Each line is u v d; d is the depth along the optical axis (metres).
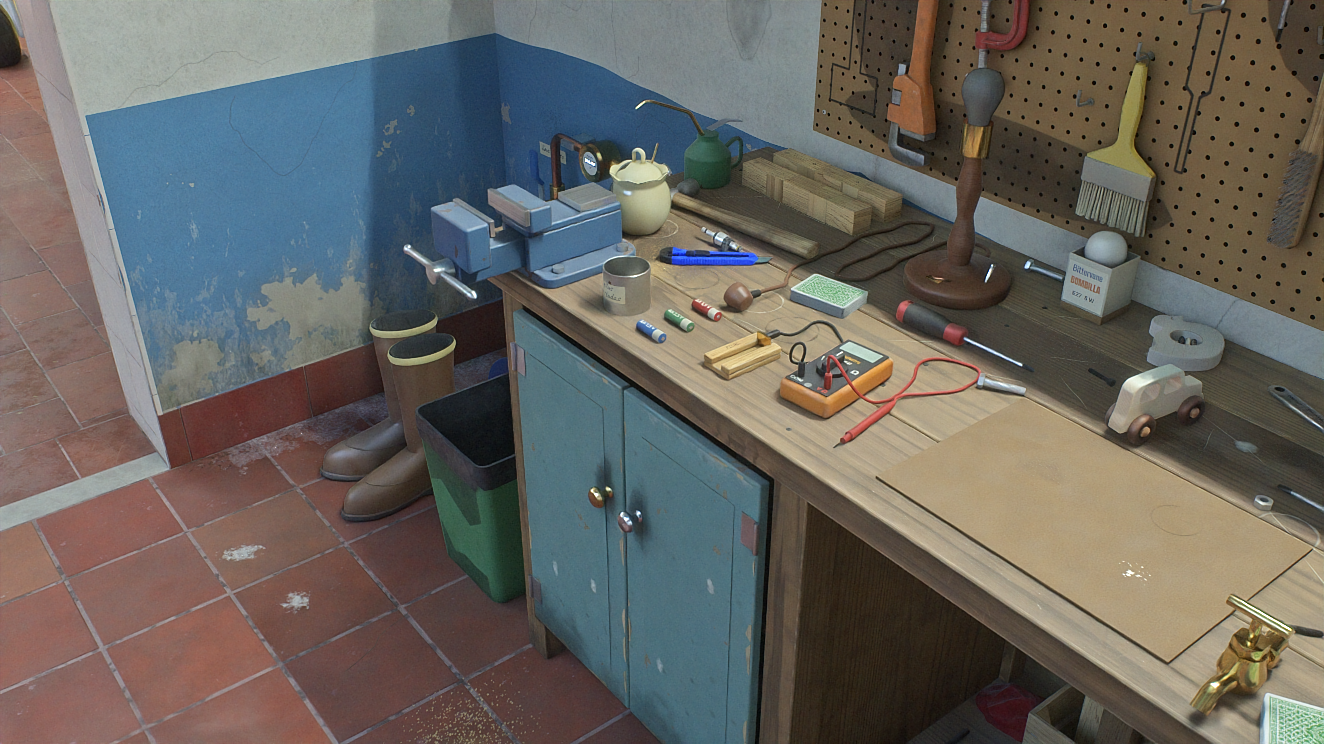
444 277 1.657
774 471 1.404
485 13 2.829
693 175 2.029
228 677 2.248
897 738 1.930
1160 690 1.070
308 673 2.256
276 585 2.464
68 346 3.291
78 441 2.904
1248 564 1.208
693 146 2.025
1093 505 1.290
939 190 1.924
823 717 1.747
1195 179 1.545
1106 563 1.210
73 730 2.141
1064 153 1.688
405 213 2.917
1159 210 1.599
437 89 2.832
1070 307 1.661
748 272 1.771
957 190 1.651
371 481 2.628
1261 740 1.015
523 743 2.113
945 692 1.971
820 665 1.638
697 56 2.297
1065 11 1.615
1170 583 1.184
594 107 2.634
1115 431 1.416
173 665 2.274
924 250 1.819
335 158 2.743
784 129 2.168
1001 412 1.444
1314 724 1.016
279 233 2.733
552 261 1.749
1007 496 1.303
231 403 2.832
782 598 1.566
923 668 1.884
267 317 2.802
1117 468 1.347
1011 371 1.532
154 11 2.374
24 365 3.206
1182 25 1.493
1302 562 1.218
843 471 1.349
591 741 2.116
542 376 1.862
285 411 2.933
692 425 2.067
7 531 2.614
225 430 2.852
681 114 2.391
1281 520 1.275
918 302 1.690
